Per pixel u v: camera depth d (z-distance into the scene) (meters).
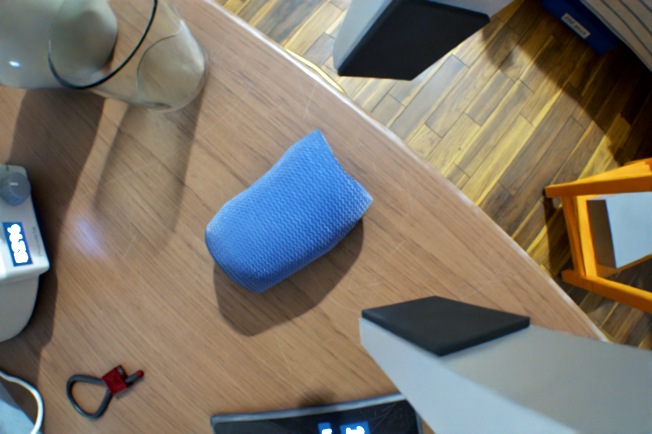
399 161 0.228
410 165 0.227
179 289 0.244
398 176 0.228
